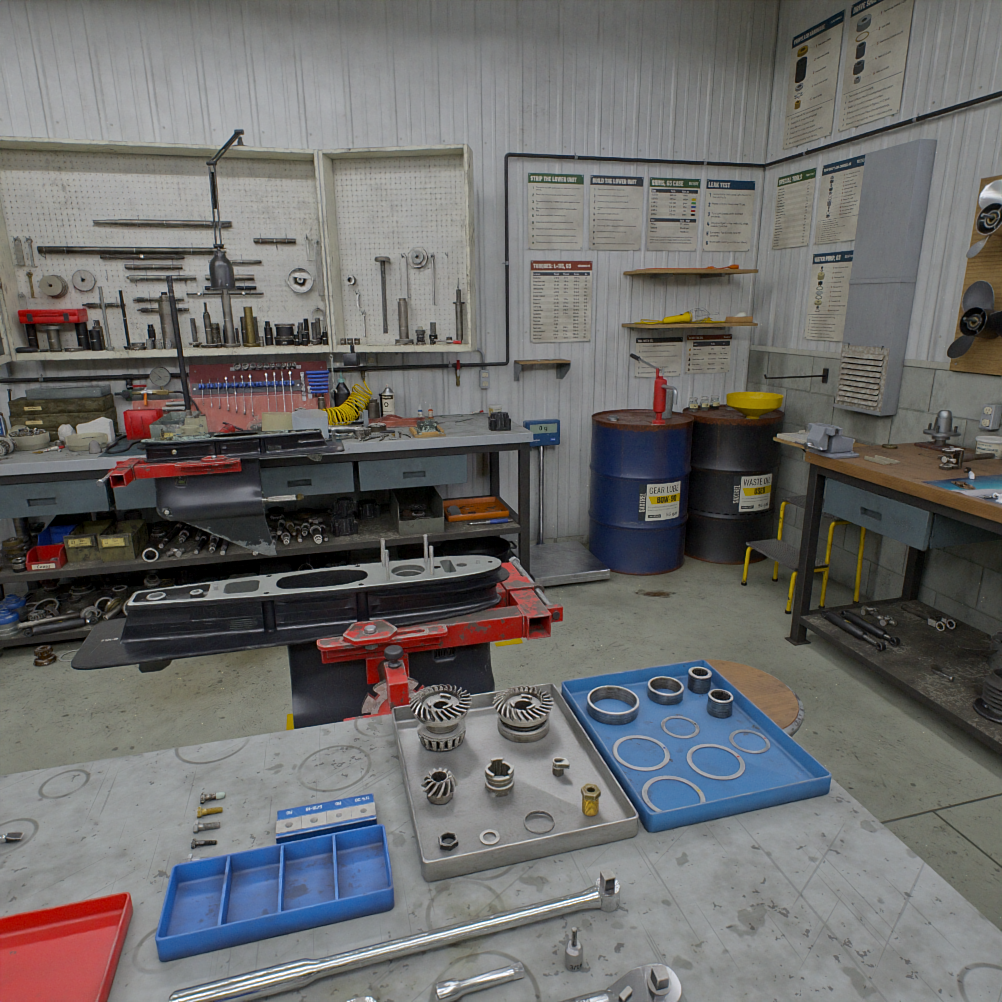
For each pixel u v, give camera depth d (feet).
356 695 4.443
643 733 3.396
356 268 11.766
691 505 13.717
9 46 10.134
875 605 10.620
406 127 11.796
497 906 2.444
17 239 10.668
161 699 9.125
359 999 2.036
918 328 10.548
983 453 8.698
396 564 4.564
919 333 10.538
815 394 12.812
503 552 13.013
